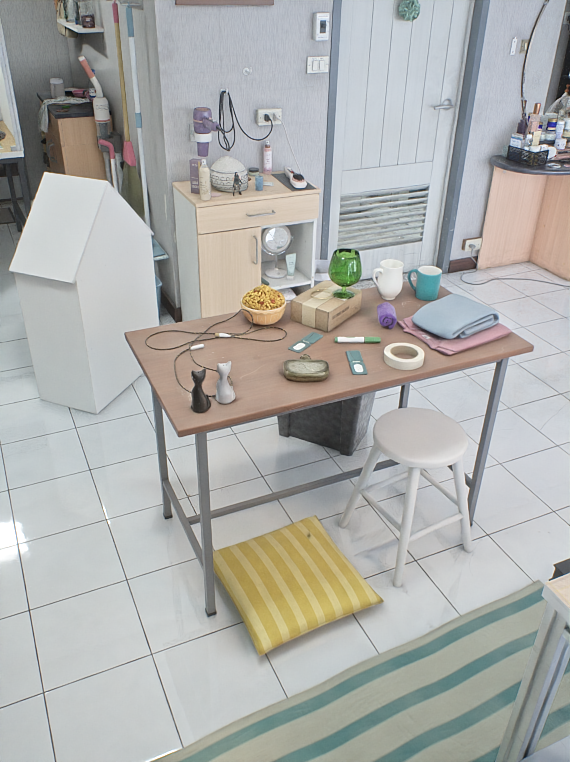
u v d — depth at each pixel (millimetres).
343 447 2740
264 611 2001
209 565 1970
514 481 2640
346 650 1988
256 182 3202
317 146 3564
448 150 4018
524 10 3671
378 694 1865
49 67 5087
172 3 2953
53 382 2976
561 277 4317
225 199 3104
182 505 2497
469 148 3965
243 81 3242
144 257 3058
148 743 1746
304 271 3585
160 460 2293
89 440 2818
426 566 2266
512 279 4293
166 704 1837
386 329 2107
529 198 4282
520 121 3948
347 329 2103
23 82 5065
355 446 2767
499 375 2087
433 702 1850
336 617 2032
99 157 4197
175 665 1938
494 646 2002
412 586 2194
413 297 2307
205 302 3316
